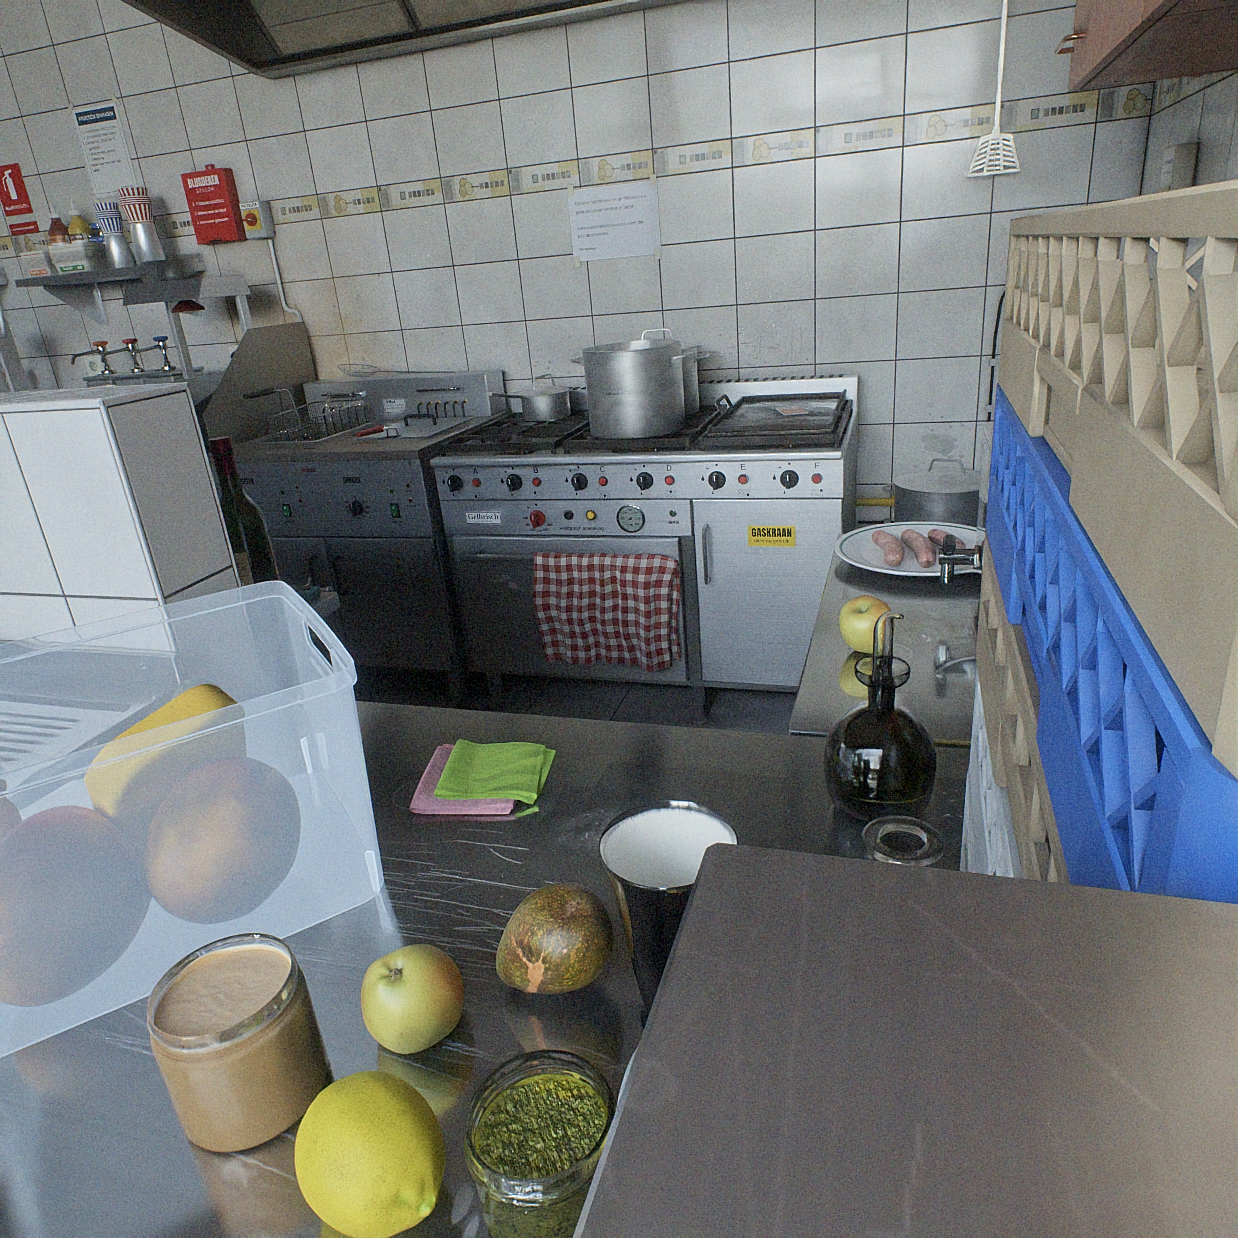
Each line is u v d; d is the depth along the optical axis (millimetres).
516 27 2657
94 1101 581
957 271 2607
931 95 2460
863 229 2640
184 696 738
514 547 2626
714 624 2545
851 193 2613
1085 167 2417
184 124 3171
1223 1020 117
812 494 2312
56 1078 601
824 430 2276
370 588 2823
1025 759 406
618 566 2470
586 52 2683
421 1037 575
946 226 2571
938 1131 106
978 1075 113
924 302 2665
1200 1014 119
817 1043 120
